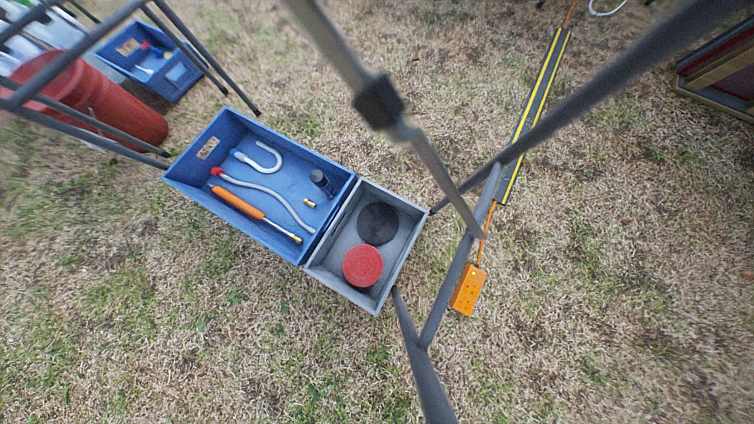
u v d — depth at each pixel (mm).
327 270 599
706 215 660
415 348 219
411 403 535
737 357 543
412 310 599
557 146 744
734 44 664
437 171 143
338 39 73
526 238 651
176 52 743
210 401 543
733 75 725
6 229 686
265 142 744
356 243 636
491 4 963
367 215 643
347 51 76
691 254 625
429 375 171
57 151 775
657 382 535
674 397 524
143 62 870
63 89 620
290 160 722
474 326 583
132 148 717
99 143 446
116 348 579
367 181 561
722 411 511
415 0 975
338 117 792
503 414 524
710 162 712
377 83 84
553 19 931
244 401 542
